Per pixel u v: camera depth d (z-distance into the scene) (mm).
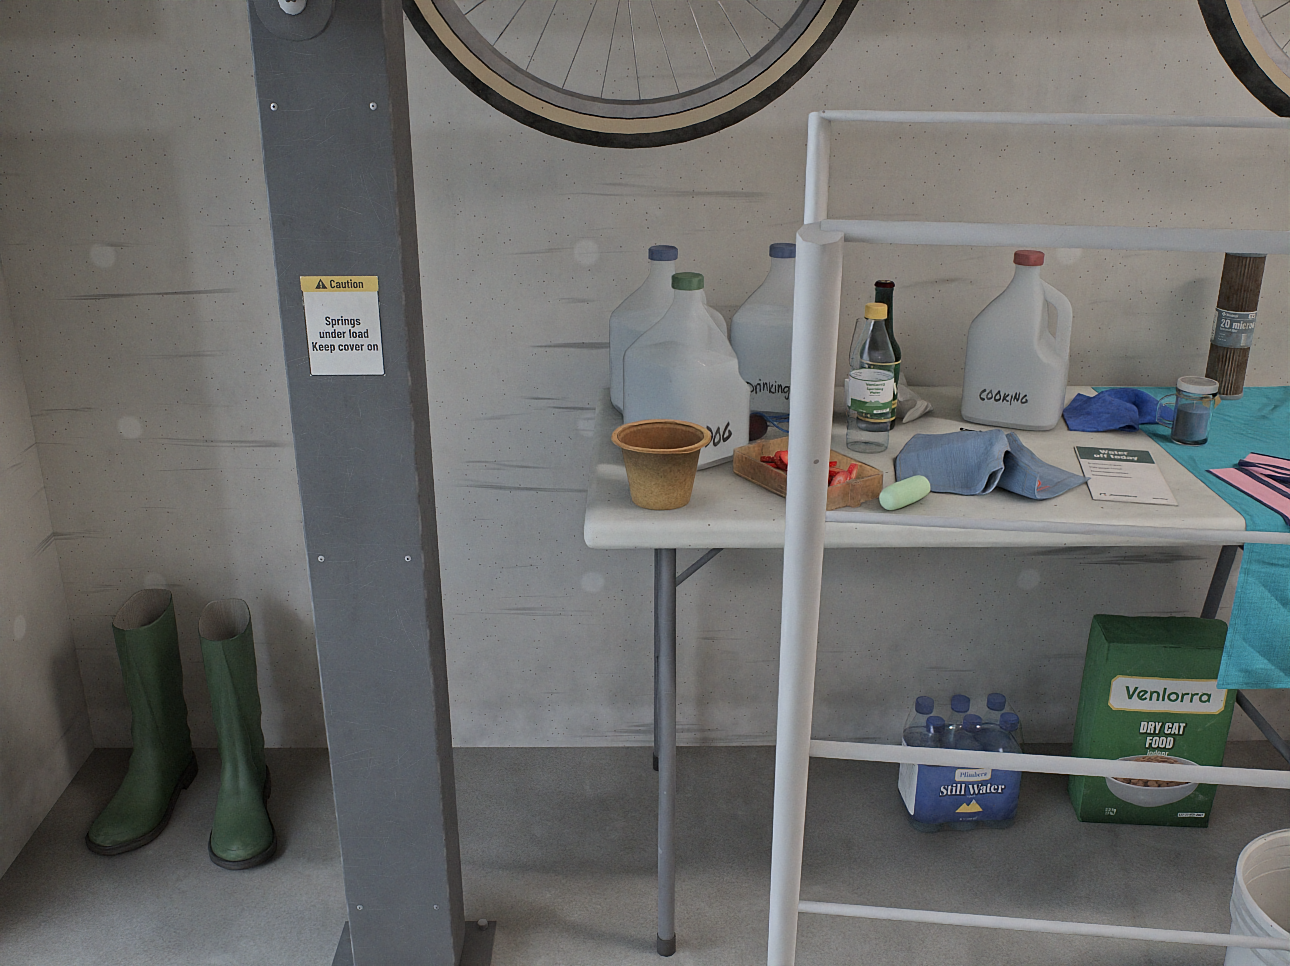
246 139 1981
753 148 1994
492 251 2051
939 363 2129
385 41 1331
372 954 1786
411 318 1475
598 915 1956
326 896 1997
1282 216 2041
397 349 1456
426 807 1693
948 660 2344
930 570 2274
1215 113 1980
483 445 2176
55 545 2239
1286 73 1632
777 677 2353
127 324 2090
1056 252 2061
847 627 2315
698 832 2154
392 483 1518
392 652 1604
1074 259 2065
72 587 2270
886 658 2341
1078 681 2364
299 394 1475
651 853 2101
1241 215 2040
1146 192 2025
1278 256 2066
